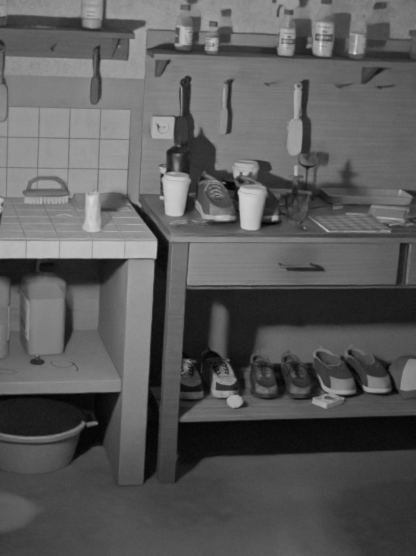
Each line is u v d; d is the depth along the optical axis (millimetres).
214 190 4245
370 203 4580
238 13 4463
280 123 4577
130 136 4492
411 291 4880
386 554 3901
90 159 4472
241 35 4465
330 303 4820
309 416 4343
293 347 4834
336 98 4598
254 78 4514
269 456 4542
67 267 4565
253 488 4285
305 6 4508
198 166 4552
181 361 4176
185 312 4705
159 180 4535
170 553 3825
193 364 4764
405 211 4487
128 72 4433
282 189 4552
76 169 4471
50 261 4546
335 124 4622
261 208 4109
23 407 4534
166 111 4476
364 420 4916
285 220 4281
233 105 4523
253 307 4757
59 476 4283
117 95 4445
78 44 4350
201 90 4484
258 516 4091
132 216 4293
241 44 4473
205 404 4357
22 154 4417
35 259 4532
